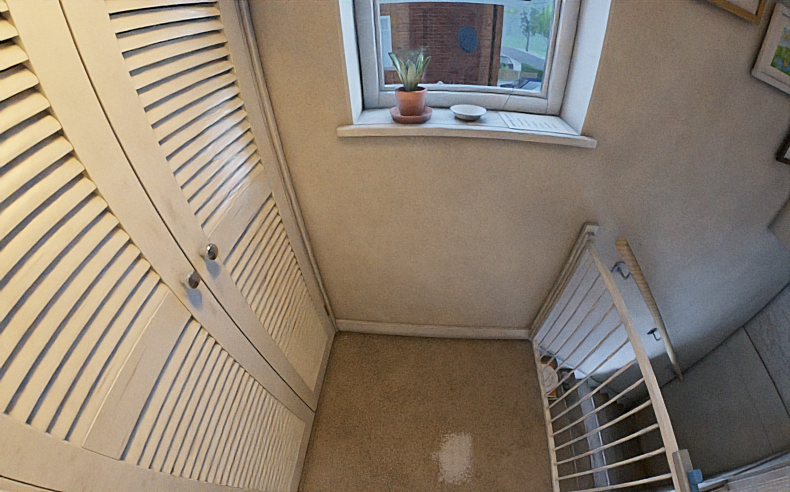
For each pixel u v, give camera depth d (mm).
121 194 338
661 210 788
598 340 1412
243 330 693
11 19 125
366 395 1281
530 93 783
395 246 1077
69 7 184
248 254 720
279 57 639
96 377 298
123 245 361
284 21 572
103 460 268
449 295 1247
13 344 180
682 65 470
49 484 179
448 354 1407
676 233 838
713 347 1417
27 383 193
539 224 922
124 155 334
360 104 828
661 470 1646
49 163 221
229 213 625
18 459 152
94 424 270
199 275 490
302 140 812
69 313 266
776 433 758
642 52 486
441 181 861
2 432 144
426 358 1401
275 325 887
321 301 1307
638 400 2209
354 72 729
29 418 186
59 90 211
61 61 202
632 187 756
